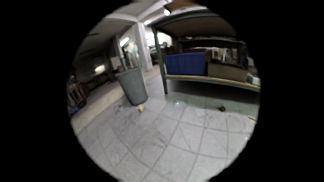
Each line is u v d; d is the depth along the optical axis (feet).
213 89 2.465
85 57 7.244
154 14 4.072
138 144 1.165
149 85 4.096
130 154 0.942
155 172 0.629
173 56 1.875
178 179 0.471
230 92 1.992
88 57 8.059
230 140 0.725
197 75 1.861
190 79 1.943
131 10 2.982
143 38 6.604
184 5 1.396
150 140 1.244
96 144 0.984
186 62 1.807
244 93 1.625
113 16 2.375
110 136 1.316
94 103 3.529
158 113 1.956
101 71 12.329
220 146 0.742
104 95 4.492
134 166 0.714
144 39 6.736
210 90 2.450
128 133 1.434
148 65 8.573
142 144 1.165
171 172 0.609
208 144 0.889
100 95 4.844
